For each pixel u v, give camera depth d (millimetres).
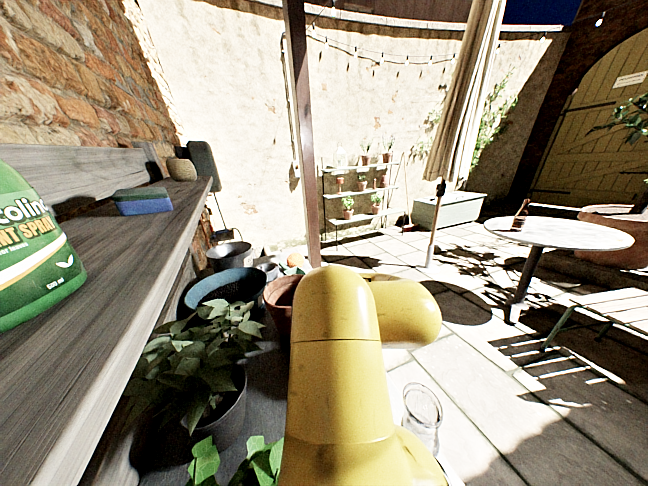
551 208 4522
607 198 4025
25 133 491
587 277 2374
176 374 337
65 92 676
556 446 1219
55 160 426
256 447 292
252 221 3040
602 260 2354
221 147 2623
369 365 158
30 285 160
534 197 4759
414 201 3929
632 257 2244
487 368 1539
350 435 138
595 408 1375
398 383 1438
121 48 1243
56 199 403
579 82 4180
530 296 2189
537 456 1181
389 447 145
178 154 1728
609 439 1260
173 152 1627
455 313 1977
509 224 1857
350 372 151
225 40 2382
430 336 252
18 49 566
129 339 142
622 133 3839
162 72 2307
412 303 253
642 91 3670
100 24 1054
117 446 404
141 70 1485
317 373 152
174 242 275
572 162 4278
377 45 2963
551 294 2219
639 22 3627
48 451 95
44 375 124
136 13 1852
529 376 1508
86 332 148
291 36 1617
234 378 517
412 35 3100
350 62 2893
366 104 3139
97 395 114
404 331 246
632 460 1199
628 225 2150
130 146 959
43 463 92
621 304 1429
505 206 4832
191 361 360
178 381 328
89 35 917
